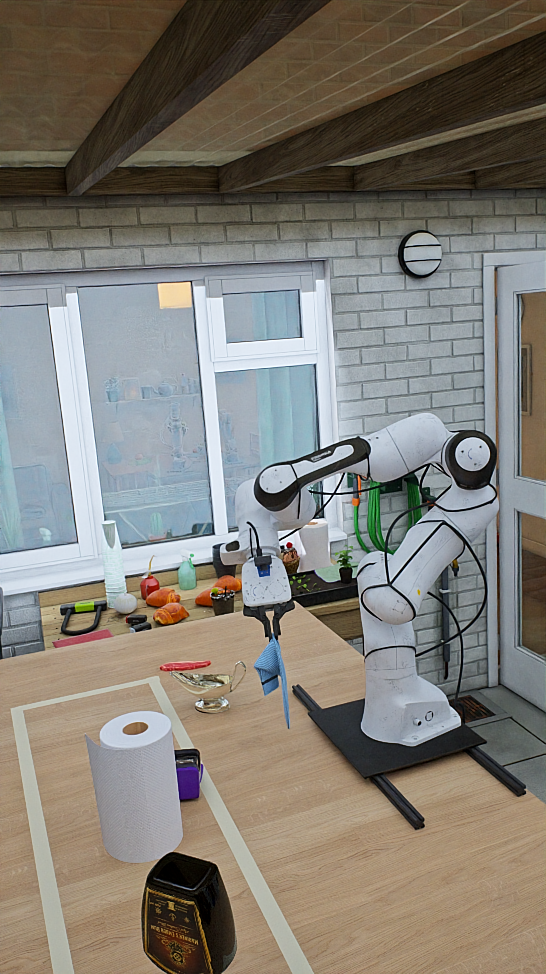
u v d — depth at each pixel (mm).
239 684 1884
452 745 1623
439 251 3246
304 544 3122
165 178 2856
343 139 1865
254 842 1402
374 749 1629
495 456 1528
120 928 1221
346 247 3179
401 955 1131
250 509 1664
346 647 2212
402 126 1597
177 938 994
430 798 1493
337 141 1898
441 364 3420
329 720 1761
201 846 1402
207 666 2152
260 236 3057
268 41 809
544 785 3003
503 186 3313
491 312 3438
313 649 2214
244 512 1667
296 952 1149
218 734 1786
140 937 1200
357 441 1591
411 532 1617
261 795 1541
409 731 1653
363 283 3232
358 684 1982
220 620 2487
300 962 1131
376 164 2897
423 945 1146
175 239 2952
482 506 1573
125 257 2904
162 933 1004
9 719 1929
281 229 3079
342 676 2033
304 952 1149
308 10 708
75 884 1327
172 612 2720
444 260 3336
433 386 3427
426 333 3371
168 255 2954
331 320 3224
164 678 2097
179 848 1400
